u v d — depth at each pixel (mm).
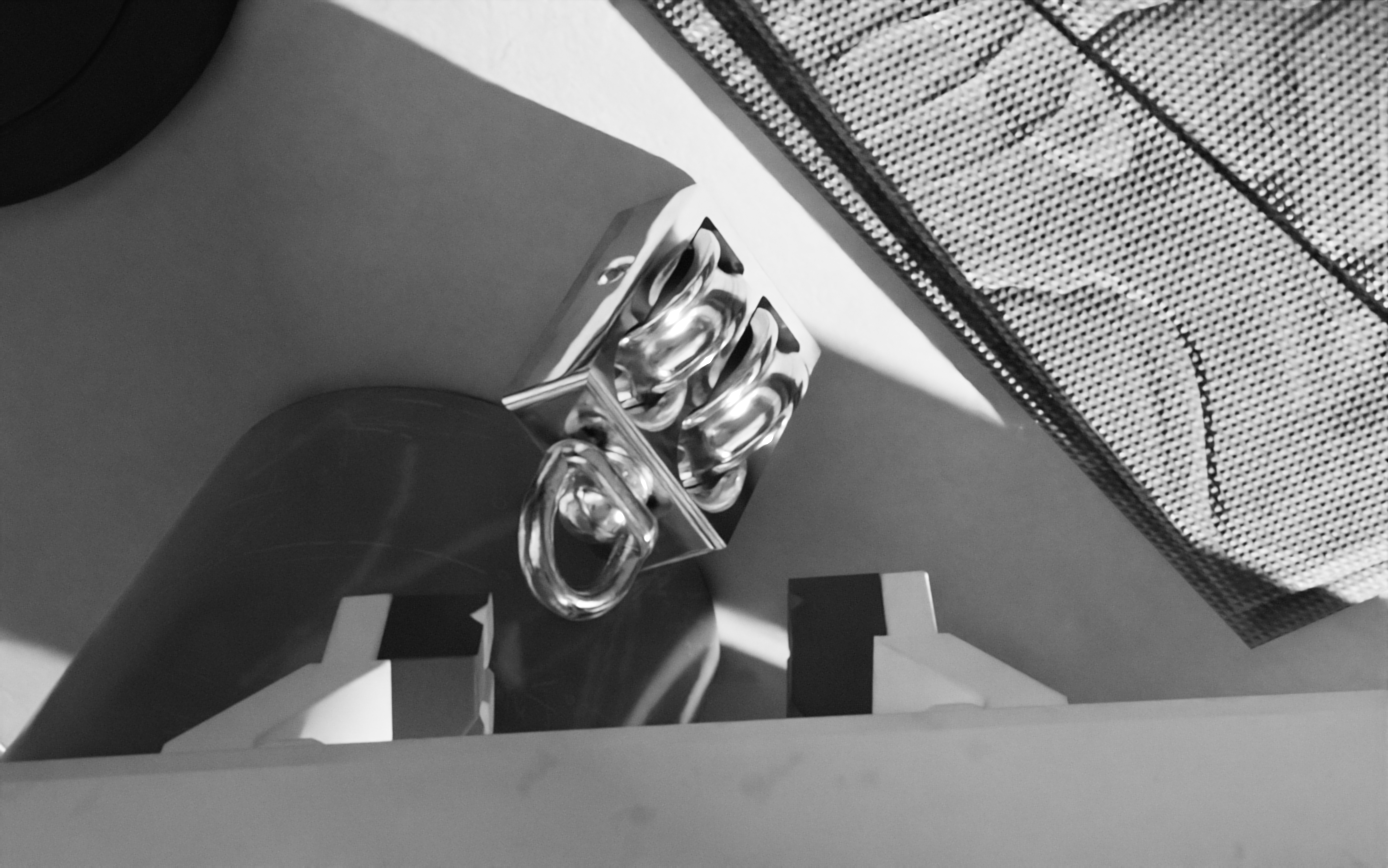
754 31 343
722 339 347
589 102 359
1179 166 338
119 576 430
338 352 394
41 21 363
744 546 400
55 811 216
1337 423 356
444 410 387
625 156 363
